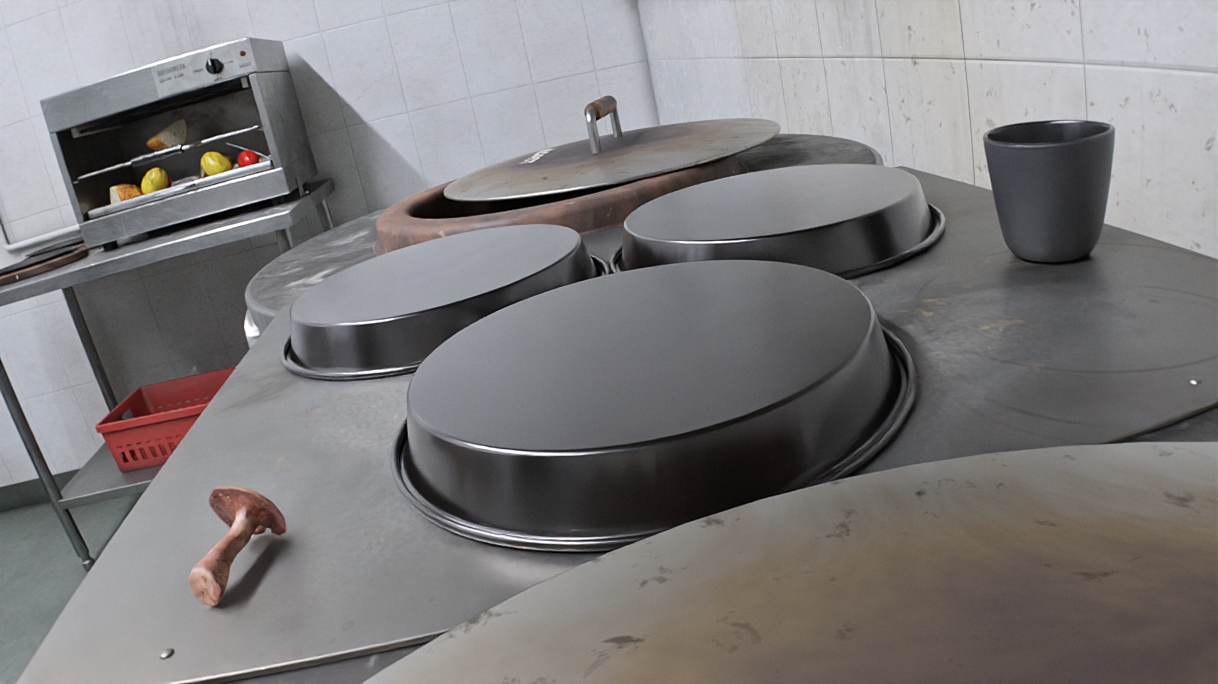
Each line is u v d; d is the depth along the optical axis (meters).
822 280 0.444
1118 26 0.599
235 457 0.465
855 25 1.081
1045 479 0.229
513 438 0.336
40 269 1.937
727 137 0.989
